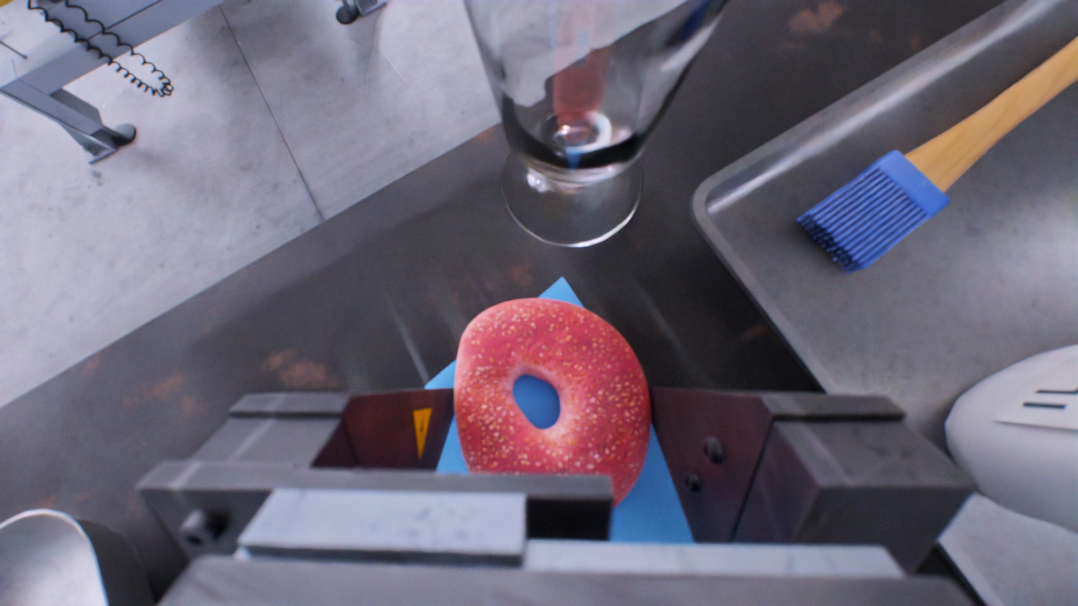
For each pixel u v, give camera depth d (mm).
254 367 189
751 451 78
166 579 170
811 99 201
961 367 166
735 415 85
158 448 183
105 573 137
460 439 148
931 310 172
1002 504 142
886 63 203
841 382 168
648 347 178
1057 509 123
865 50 205
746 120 201
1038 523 151
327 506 55
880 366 168
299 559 51
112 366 194
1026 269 173
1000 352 166
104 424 188
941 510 60
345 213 204
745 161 174
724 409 90
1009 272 173
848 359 170
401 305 191
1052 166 183
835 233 169
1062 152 184
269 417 77
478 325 162
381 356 186
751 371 173
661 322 180
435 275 193
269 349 190
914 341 170
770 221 186
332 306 193
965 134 177
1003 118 177
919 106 194
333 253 200
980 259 175
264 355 190
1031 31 200
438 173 206
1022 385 140
